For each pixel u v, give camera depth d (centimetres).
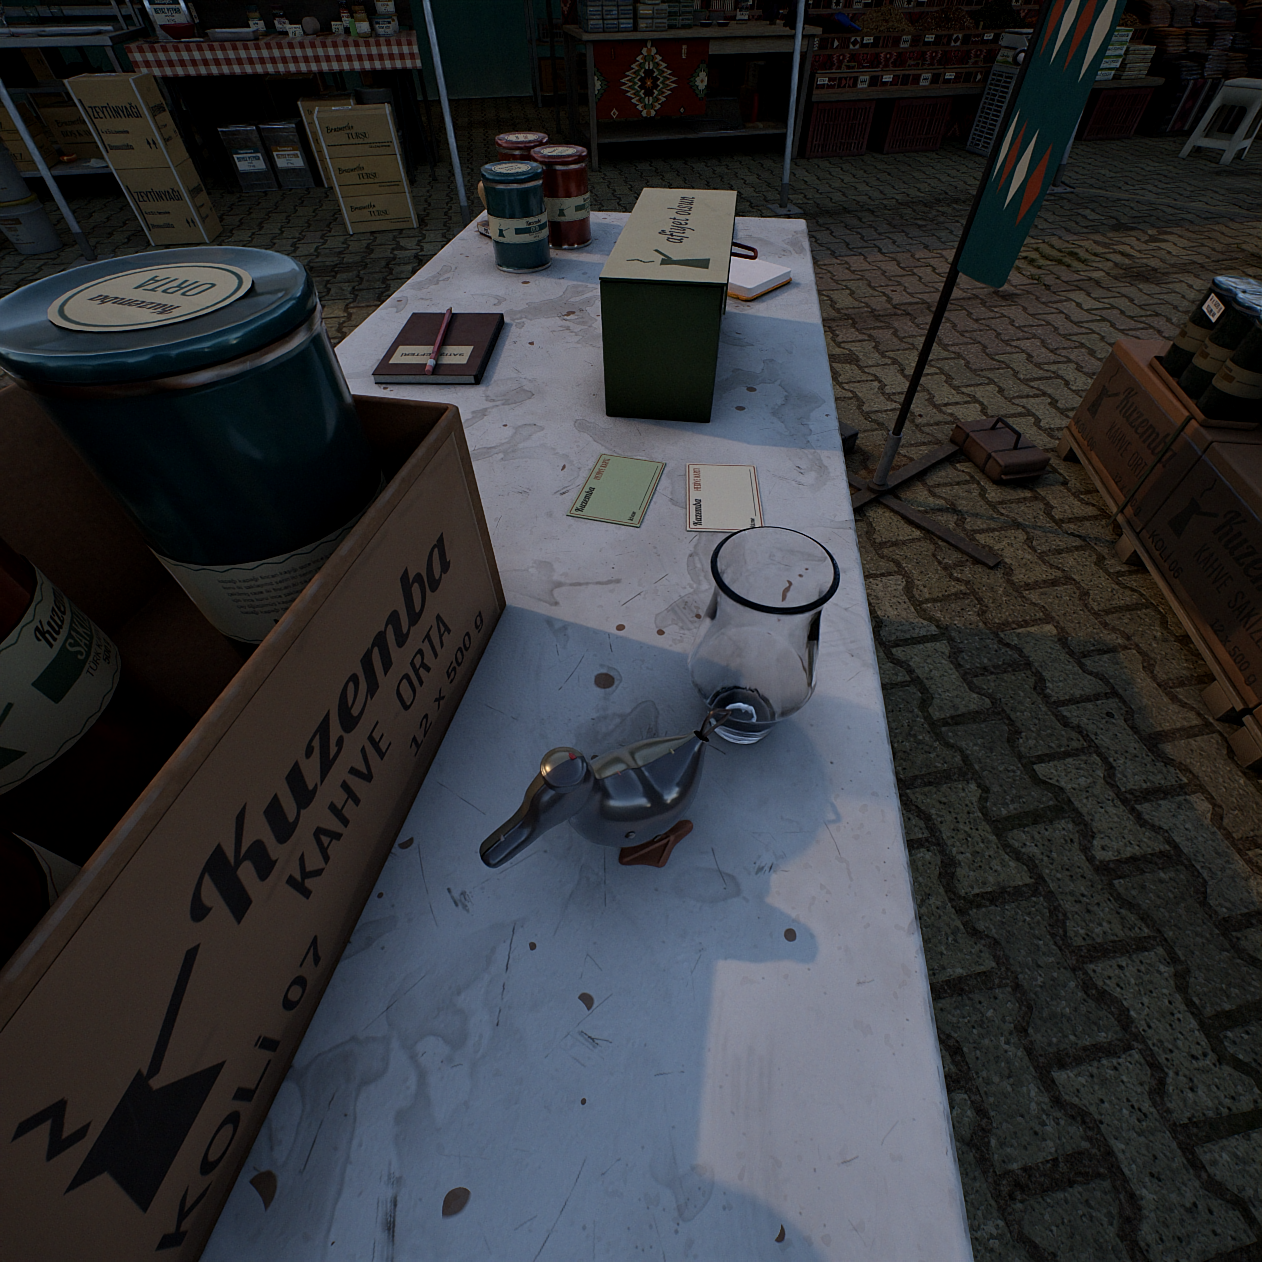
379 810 28.6
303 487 25.2
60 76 563.3
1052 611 148.2
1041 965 96.4
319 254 327.4
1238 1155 81.2
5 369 19.9
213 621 29.5
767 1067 24.5
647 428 57.7
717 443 55.9
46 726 24.8
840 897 29.0
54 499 34.8
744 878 29.6
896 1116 23.5
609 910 28.6
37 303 22.2
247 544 25.3
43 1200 15.0
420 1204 21.9
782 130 463.5
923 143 489.1
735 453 54.7
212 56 358.9
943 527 168.1
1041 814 113.5
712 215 61.0
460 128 563.5
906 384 226.6
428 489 28.8
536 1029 25.4
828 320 266.7
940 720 127.5
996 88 458.6
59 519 35.2
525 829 23.6
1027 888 104.5
